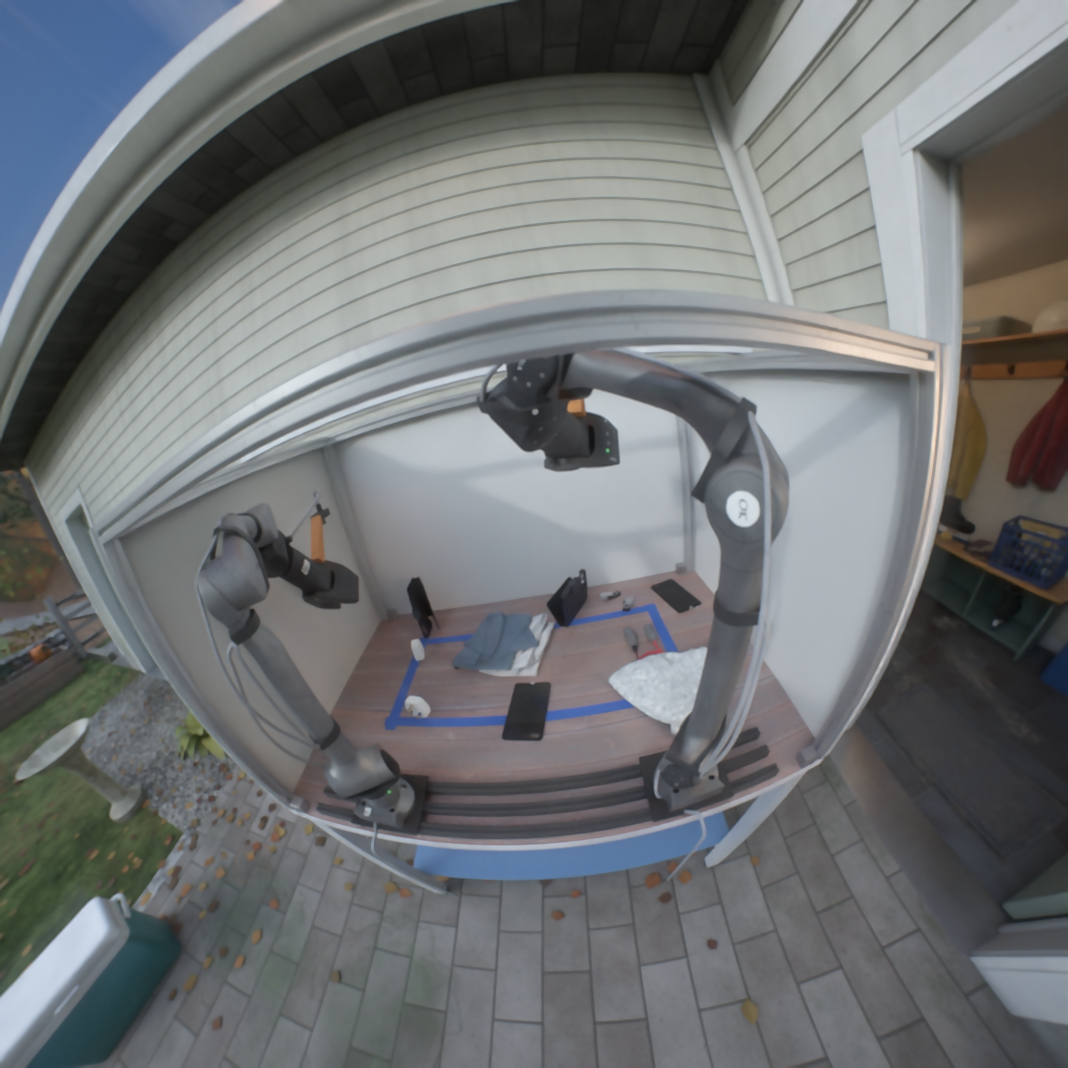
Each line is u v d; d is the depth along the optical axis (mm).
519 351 156
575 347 160
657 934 498
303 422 172
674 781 341
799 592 481
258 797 1068
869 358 135
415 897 721
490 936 578
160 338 871
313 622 748
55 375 732
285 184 652
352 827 411
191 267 745
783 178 486
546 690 711
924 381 143
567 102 551
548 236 858
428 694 758
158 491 185
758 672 248
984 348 626
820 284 619
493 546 1030
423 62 379
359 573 1029
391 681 815
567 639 869
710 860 651
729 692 303
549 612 997
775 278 816
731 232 771
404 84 443
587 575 1064
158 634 278
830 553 384
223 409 1075
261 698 496
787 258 697
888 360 132
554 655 822
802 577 469
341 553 943
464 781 522
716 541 838
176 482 176
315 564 613
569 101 548
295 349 1001
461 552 1038
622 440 910
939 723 612
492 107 569
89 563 1574
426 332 151
